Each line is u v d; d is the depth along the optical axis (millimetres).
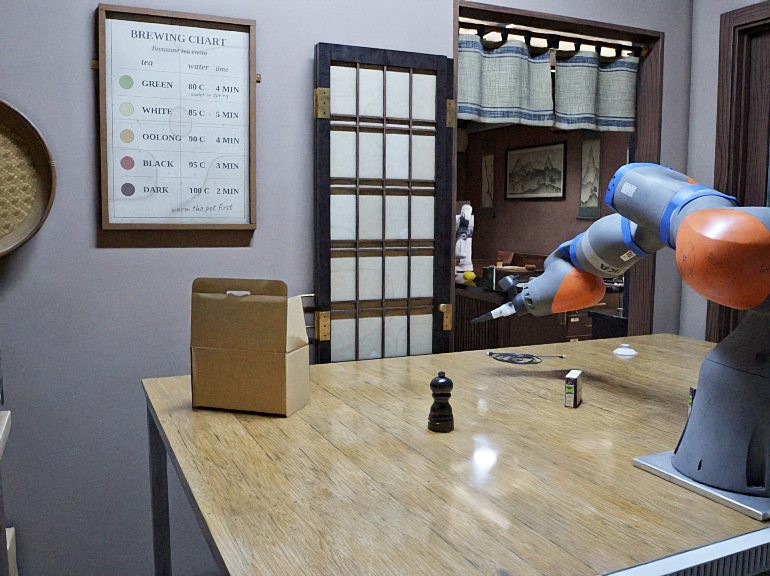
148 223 1986
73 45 1879
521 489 1126
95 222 1951
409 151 2234
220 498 1082
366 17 2205
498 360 2122
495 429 1444
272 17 2087
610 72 2732
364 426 1461
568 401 1604
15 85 1833
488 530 978
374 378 1890
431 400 1669
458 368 2018
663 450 1312
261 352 1516
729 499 1046
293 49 2123
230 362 1541
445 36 2321
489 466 1230
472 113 2460
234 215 2096
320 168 2118
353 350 2237
